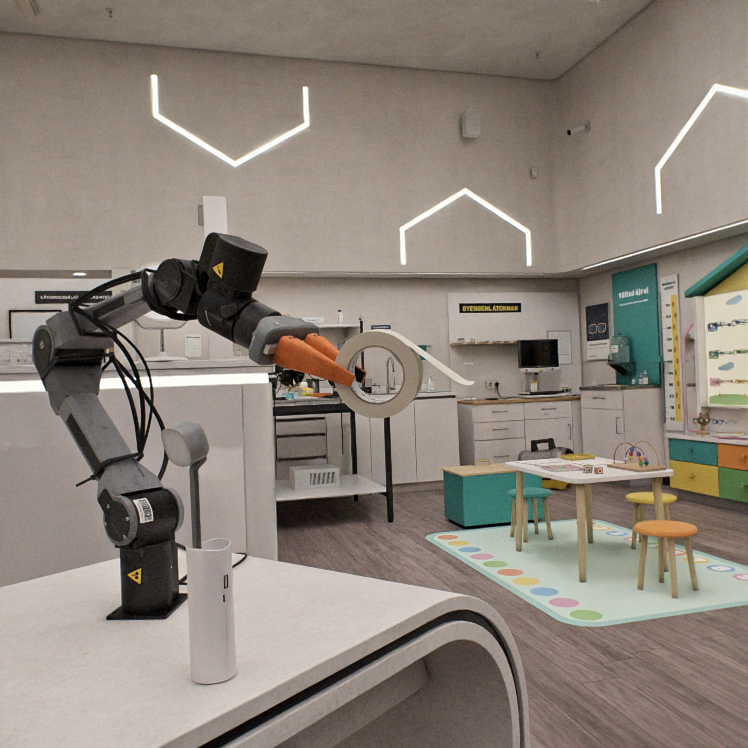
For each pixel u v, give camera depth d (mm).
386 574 3732
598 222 6471
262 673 701
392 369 6647
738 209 4860
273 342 749
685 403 6013
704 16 5106
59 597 986
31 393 1899
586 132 6604
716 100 5021
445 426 6468
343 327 6764
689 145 5299
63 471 1917
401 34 6015
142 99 6018
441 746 1132
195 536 686
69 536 1918
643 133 5811
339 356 756
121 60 5978
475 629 976
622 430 6190
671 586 3171
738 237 5385
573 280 7535
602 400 6468
